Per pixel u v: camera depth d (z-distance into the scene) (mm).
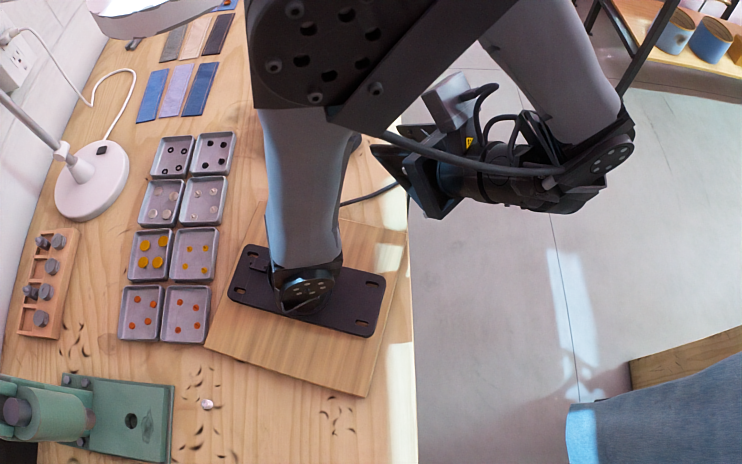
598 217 1539
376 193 546
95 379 441
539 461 1176
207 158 578
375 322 456
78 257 518
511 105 1777
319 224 284
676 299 1388
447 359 1327
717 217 1537
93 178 548
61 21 570
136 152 593
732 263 1443
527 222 1532
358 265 495
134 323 474
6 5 418
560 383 1281
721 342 831
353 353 451
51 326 454
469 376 1302
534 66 190
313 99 149
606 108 237
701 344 912
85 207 533
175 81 653
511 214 1546
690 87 1883
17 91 490
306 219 272
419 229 1523
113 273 508
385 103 160
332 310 462
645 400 708
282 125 179
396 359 463
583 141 273
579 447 950
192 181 558
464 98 342
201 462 411
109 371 452
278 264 325
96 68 691
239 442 423
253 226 518
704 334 1323
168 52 689
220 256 518
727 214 1544
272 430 429
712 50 1484
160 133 607
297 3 110
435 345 1347
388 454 419
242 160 580
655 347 1315
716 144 1715
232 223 537
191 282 503
